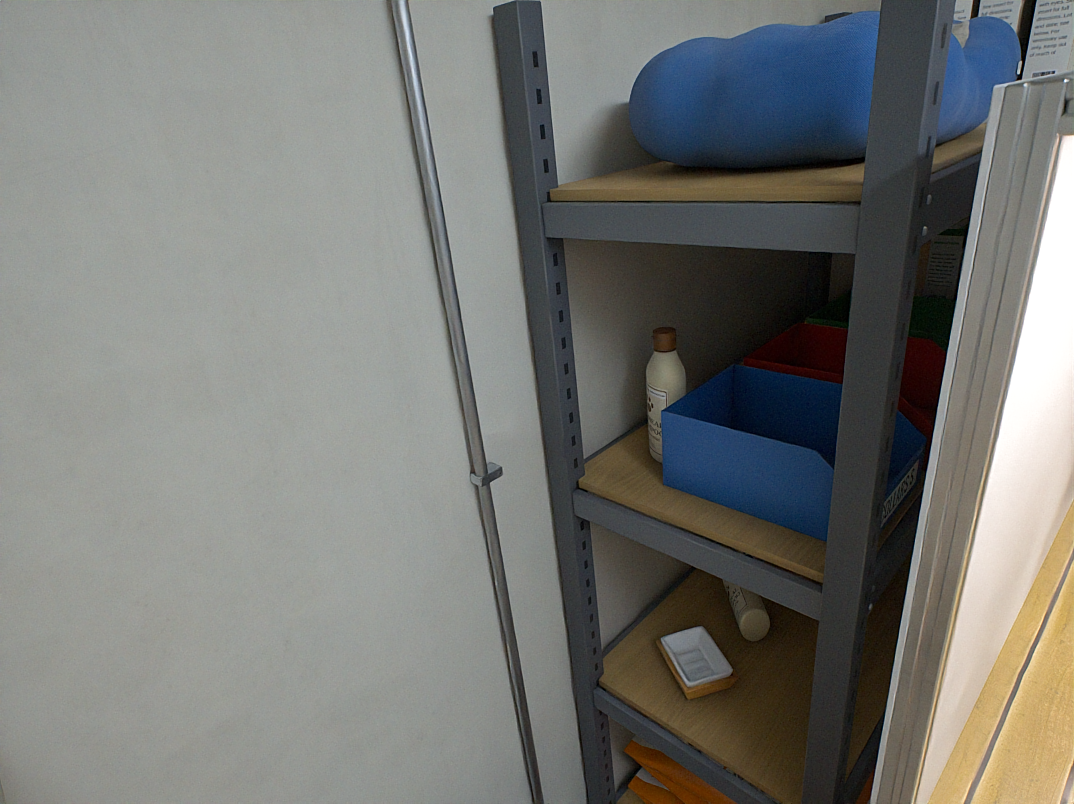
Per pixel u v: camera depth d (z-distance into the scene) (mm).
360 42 634
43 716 570
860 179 579
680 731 1042
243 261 603
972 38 771
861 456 619
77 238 508
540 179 777
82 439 543
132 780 641
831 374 933
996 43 757
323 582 750
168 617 630
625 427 1124
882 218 527
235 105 567
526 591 1030
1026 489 913
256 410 645
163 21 516
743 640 1199
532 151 759
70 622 569
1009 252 411
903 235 521
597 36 861
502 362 875
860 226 541
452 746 987
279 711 747
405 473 799
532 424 948
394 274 722
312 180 631
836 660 736
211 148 561
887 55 482
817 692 775
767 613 1254
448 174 743
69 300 514
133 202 530
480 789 1064
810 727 805
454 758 997
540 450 974
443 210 722
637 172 865
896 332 556
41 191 486
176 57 528
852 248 557
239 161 580
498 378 876
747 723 1042
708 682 1078
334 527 743
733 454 825
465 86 732
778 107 628
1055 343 770
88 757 606
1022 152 392
